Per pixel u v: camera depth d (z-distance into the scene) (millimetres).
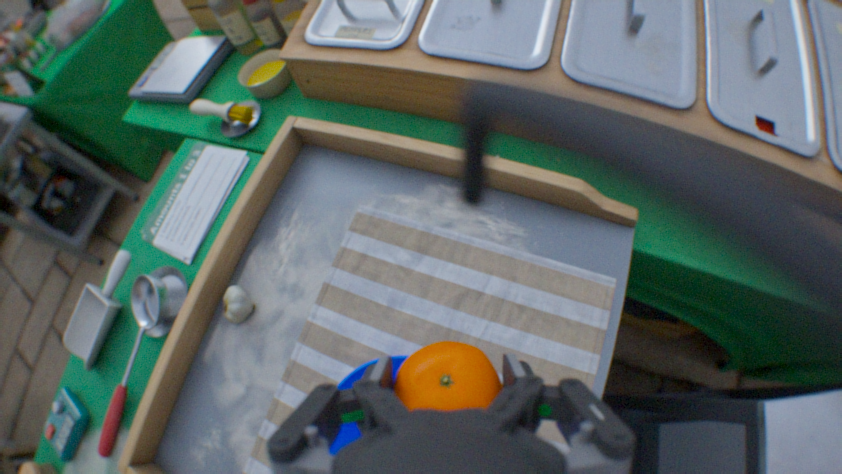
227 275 447
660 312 802
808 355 490
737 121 322
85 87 1126
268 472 346
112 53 1183
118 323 473
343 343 396
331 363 389
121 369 440
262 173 462
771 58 303
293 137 499
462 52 419
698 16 359
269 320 423
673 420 680
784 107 312
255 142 568
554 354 355
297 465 112
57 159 1628
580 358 349
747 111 325
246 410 380
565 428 144
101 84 1191
